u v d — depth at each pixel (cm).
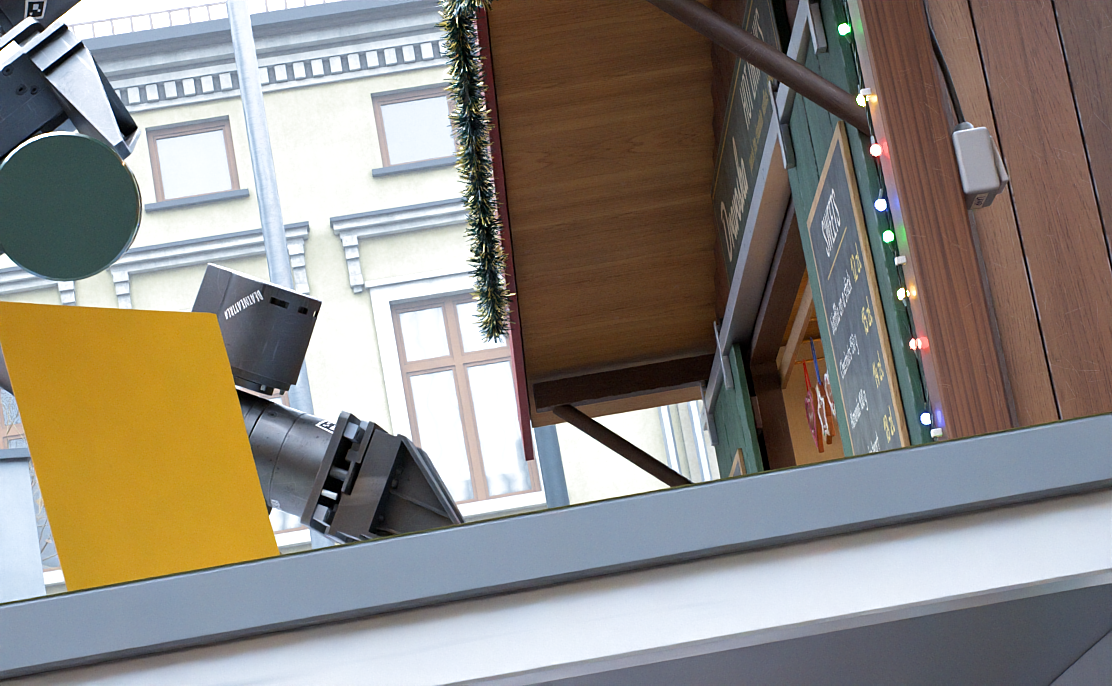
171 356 172.5
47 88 158.6
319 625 123.1
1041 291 444.8
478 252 698.1
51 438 163.8
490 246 691.7
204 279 196.7
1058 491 123.1
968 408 330.9
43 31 156.8
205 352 174.3
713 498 123.0
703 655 151.1
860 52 345.6
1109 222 447.3
